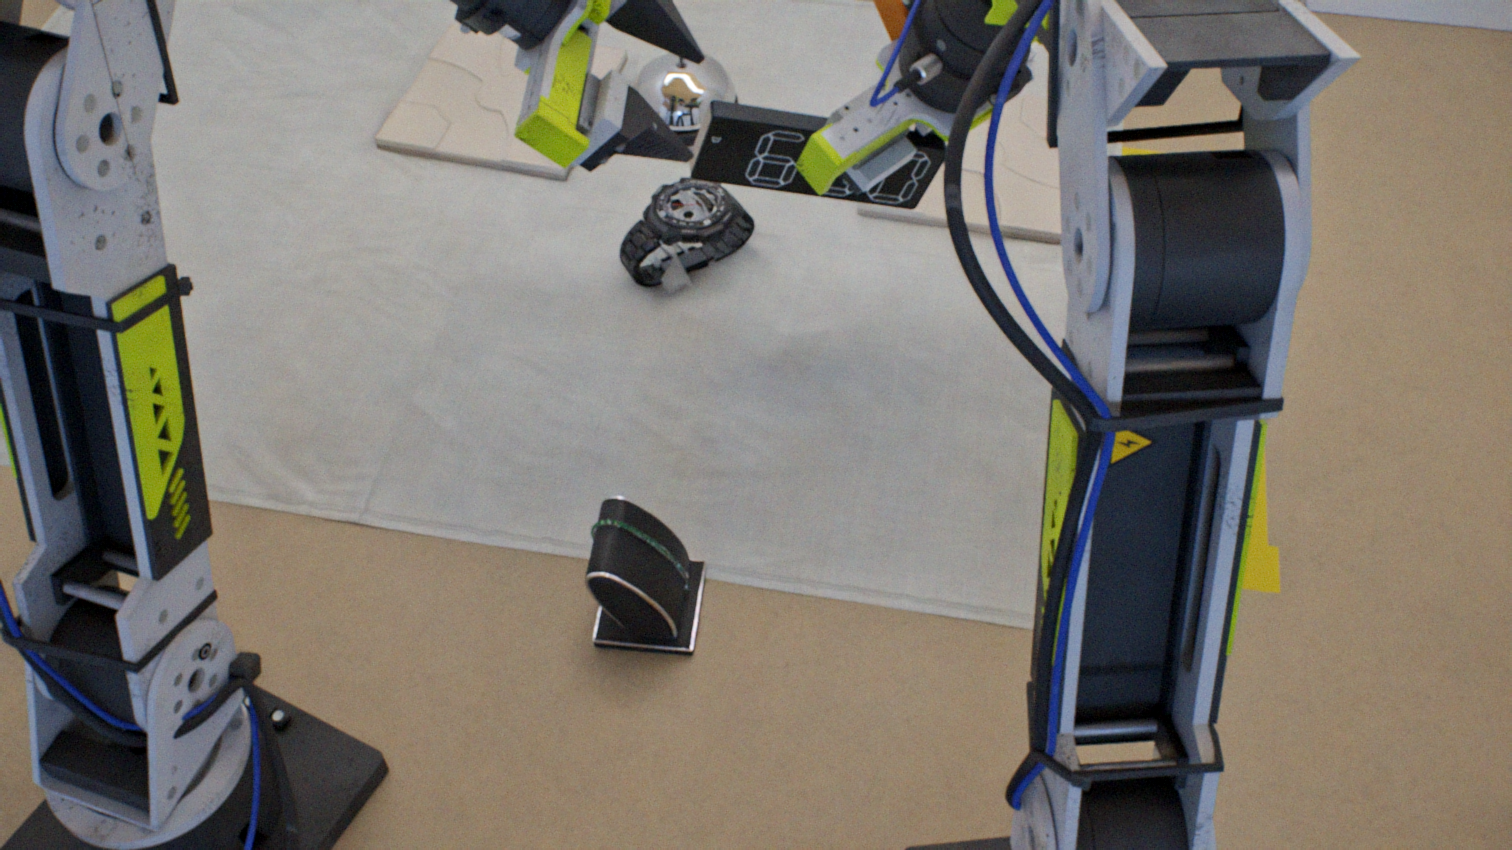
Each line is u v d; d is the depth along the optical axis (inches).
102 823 25.51
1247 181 17.24
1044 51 45.04
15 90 18.55
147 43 19.77
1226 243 17.10
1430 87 43.73
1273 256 17.17
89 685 24.30
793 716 30.34
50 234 19.33
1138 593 21.79
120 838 25.32
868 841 28.56
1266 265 17.21
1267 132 18.17
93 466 24.29
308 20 46.52
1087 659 22.35
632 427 35.40
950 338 37.22
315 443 35.19
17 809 29.18
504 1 28.57
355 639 31.66
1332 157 41.70
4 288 21.45
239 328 37.72
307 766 29.07
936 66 28.20
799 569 32.68
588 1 29.11
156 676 24.02
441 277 38.86
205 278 38.93
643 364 36.75
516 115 42.58
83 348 22.93
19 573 23.58
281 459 34.89
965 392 36.03
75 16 18.53
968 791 29.22
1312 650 31.23
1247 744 29.82
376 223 40.27
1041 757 21.32
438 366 36.74
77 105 18.79
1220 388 18.09
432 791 29.34
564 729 30.21
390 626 31.87
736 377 36.43
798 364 36.70
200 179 41.54
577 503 33.94
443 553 33.11
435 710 30.52
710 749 29.87
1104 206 17.25
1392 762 29.53
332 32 46.08
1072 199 18.32
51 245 19.42
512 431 35.37
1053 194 40.09
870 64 44.70
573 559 32.96
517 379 36.47
